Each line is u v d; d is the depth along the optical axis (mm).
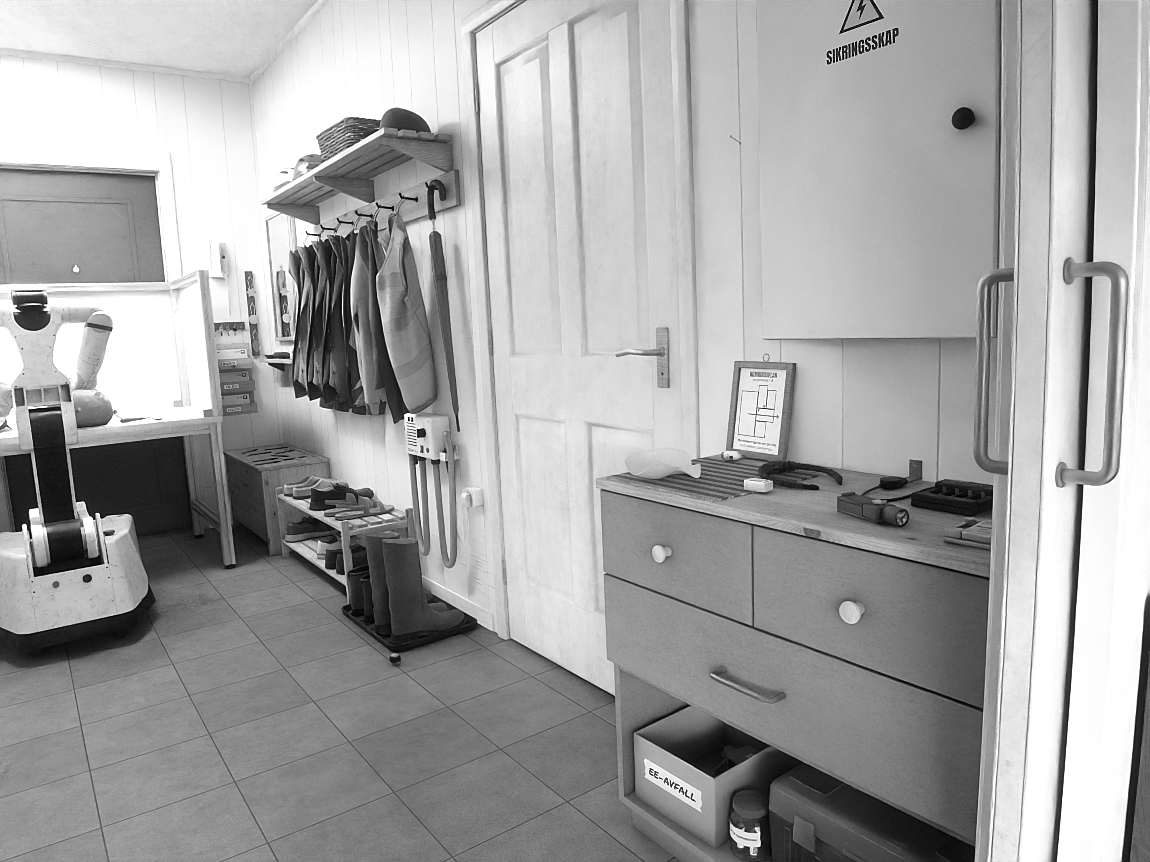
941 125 1175
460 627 2786
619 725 1622
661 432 1960
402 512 3299
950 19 1142
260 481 3884
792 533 1176
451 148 2636
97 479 4197
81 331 3911
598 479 1536
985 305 786
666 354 1904
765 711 1256
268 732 2137
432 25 2654
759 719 1268
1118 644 764
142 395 4109
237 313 4507
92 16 3425
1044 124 692
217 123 4347
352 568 3096
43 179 3924
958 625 970
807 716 1186
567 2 2054
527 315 2396
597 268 2094
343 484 3756
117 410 4043
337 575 3210
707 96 1702
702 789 1465
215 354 3566
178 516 4465
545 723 2133
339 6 3286
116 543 2865
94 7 3334
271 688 2410
